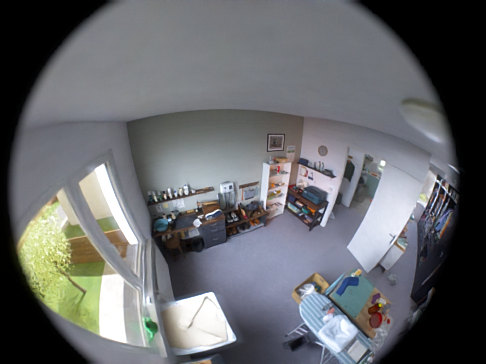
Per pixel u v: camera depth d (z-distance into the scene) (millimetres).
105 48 86
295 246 2671
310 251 2490
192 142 2189
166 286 1522
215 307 1127
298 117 2861
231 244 2843
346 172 3573
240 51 264
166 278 1698
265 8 81
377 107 413
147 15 59
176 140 2059
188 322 921
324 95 617
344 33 77
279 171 3251
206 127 2174
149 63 246
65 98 142
